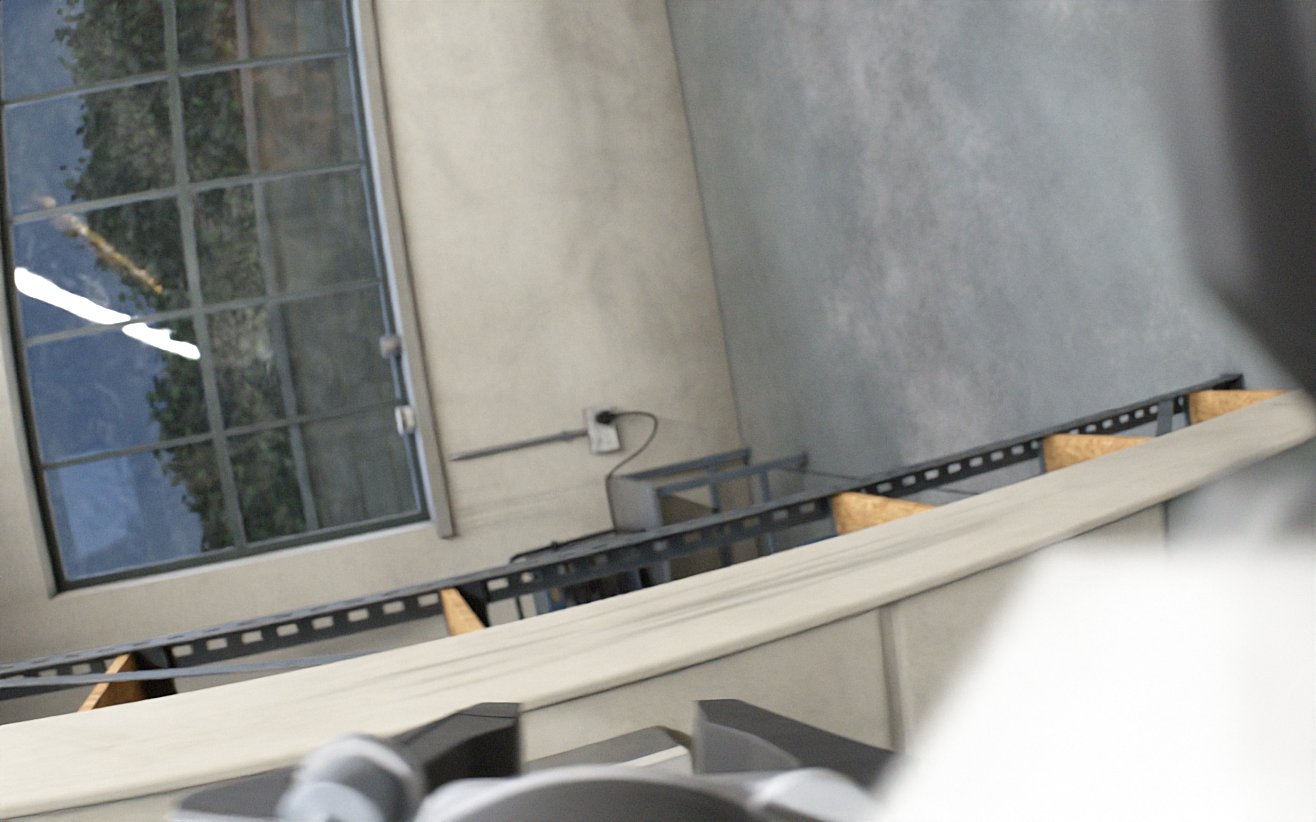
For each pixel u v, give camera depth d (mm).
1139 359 1578
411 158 2886
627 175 3138
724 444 3248
